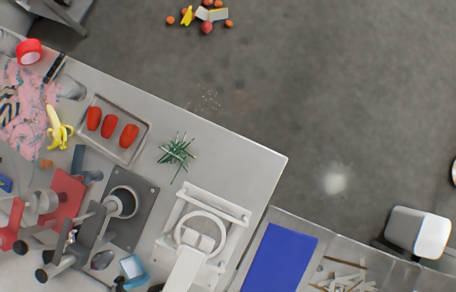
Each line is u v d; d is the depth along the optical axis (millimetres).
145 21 1911
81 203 949
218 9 1846
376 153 1855
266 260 949
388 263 1138
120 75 1886
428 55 1905
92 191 964
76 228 906
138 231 932
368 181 1842
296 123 1866
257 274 945
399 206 1800
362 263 1137
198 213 803
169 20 1873
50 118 936
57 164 970
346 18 1917
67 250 637
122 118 978
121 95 986
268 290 940
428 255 1413
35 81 990
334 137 1861
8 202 958
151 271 946
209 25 1843
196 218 933
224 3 1920
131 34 1905
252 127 1864
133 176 944
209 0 1845
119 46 1899
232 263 950
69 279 850
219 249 797
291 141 1859
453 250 1397
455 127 1868
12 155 971
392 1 1932
